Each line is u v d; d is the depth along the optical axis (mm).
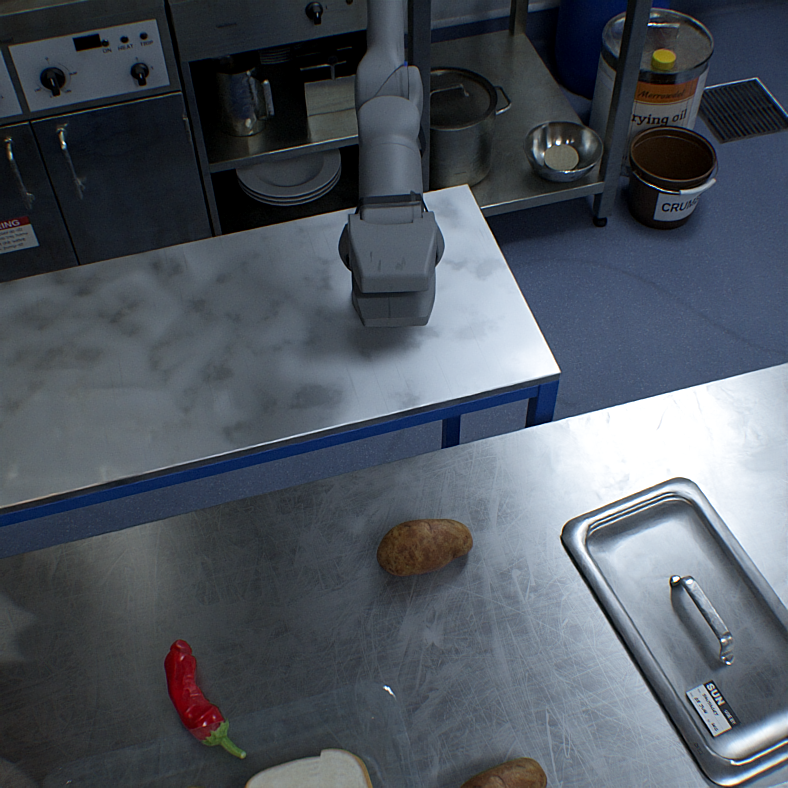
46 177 2122
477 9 3109
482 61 2948
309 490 1217
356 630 1110
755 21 3327
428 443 2351
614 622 1103
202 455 1229
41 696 1071
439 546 1117
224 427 1253
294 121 2333
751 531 1173
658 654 1085
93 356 1324
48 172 2115
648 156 2771
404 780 1013
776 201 2811
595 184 2628
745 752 1021
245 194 2615
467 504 1202
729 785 997
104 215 2238
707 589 1129
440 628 1109
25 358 1324
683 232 2744
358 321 1351
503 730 1041
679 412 1275
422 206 1049
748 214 2782
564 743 1032
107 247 2308
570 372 2466
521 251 2711
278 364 1310
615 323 2556
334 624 1114
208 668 1087
